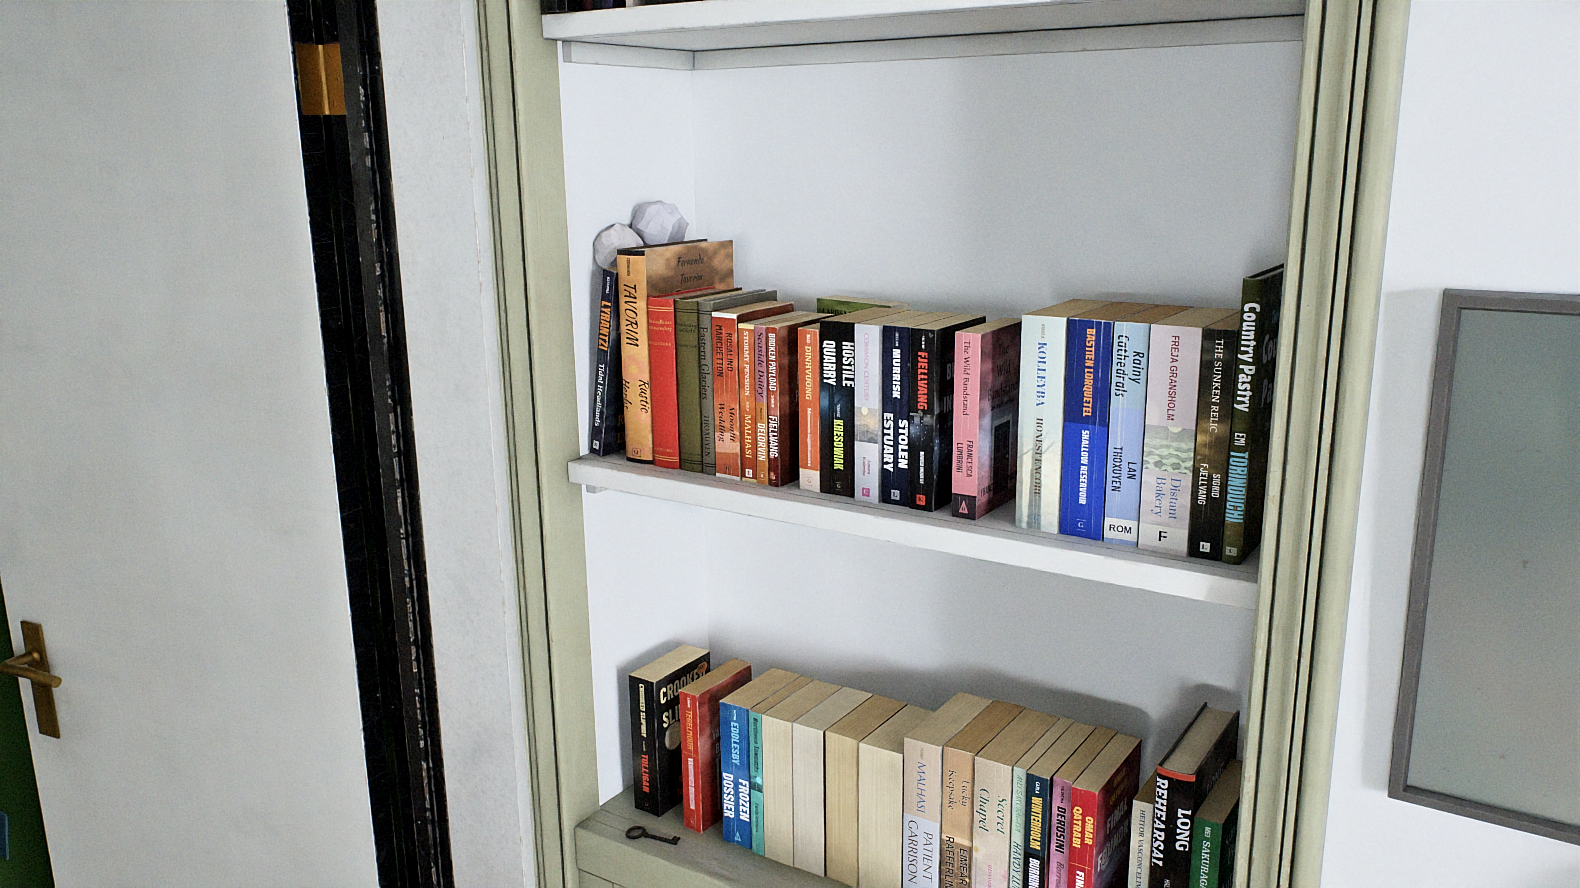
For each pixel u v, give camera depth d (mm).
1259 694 981
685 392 1335
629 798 1552
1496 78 818
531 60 1284
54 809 1886
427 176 1340
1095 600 1361
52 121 1543
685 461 1356
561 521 1408
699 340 1310
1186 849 1133
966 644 1464
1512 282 837
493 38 1277
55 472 1699
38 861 2391
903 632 1510
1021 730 1293
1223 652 1293
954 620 1466
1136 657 1348
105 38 1471
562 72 1331
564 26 1272
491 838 1522
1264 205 1179
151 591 1667
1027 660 1423
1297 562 939
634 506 1522
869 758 1310
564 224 1353
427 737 1546
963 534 1138
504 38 1275
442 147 1318
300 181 1390
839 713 1380
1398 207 866
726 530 1631
